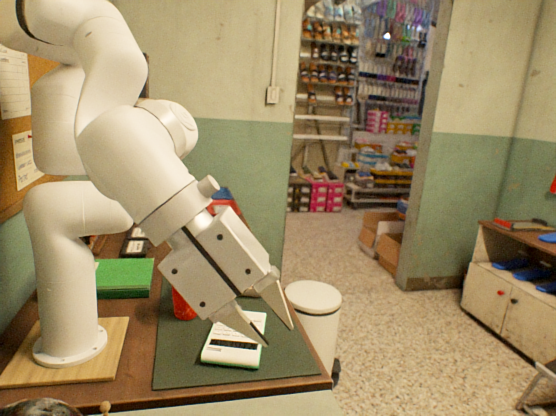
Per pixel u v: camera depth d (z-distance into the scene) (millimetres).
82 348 660
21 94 774
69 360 640
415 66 5519
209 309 375
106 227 630
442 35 2299
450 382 1787
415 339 2114
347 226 4077
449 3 2238
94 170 355
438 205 2552
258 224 2307
